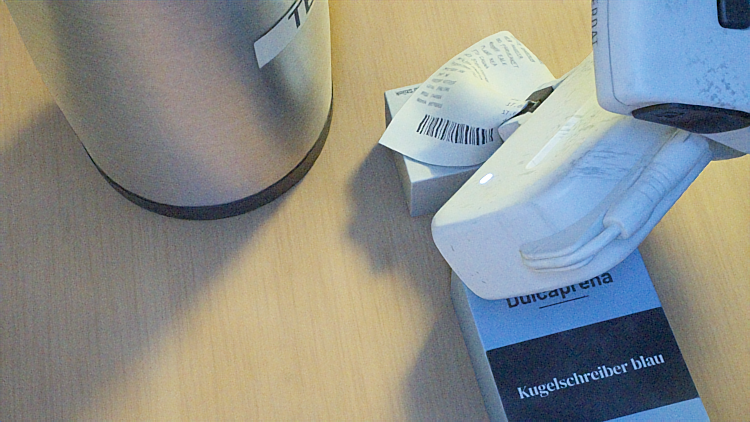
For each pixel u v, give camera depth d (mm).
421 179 516
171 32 415
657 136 382
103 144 497
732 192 546
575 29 590
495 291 409
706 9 324
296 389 512
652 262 532
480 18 596
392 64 586
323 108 538
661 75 320
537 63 530
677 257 533
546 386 462
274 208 552
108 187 561
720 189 547
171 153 486
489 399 487
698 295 525
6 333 530
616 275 481
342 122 572
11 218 555
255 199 541
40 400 515
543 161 399
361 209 550
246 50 441
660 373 462
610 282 480
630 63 321
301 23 460
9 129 577
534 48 586
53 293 537
